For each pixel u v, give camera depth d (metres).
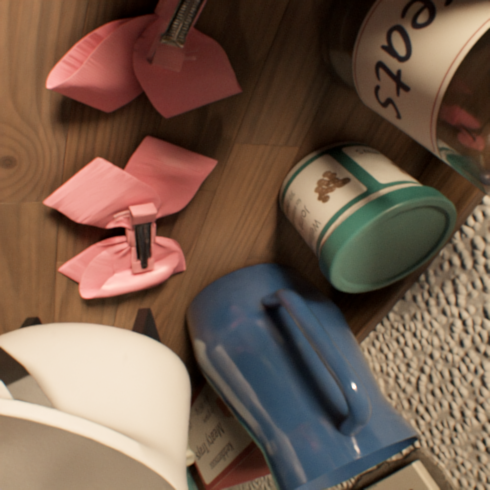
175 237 0.293
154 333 0.164
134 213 0.232
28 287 0.276
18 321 0.296
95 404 0.101
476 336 0.323
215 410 0.448
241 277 0.331
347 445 0.242
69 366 0.112
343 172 0.258
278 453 0.262
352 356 0.294
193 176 0.236
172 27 0.168
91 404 0.101
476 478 0.319
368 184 0.247
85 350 0.119
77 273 0.279
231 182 0.274
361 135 0.284
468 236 0.326
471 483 0.323
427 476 0.355
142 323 0.154
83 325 0.132
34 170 0.216
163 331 0.372
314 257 0.371
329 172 0.262
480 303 0.320
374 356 0.419
